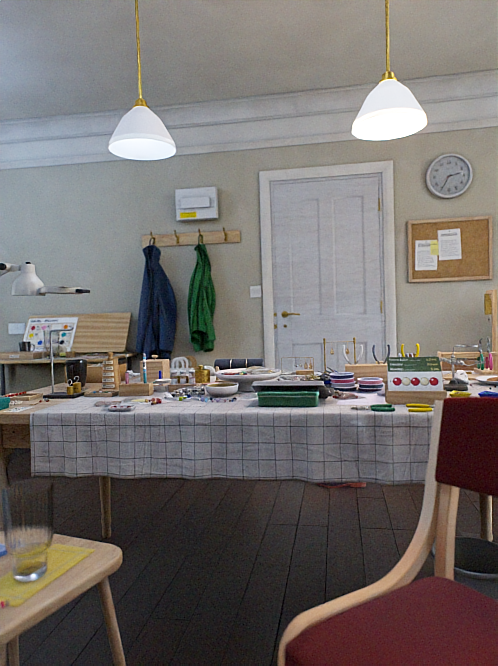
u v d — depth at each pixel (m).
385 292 3.705
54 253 4.135
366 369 1.900
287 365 3.859
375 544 2.247
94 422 1.487
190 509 2.715
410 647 0.830
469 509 2.608
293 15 2.725
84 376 2.076
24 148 4.141
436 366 1.479
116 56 3.090
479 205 3.588
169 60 3.153
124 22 2.744
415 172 3.650
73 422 1.499
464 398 1.099
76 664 1.538
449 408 1.115
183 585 1.956
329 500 2.784
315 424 1.380
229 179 3.874
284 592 1.885
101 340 3.930
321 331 3.807
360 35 2.943
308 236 3.807
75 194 4.085
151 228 3.992
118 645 1.257
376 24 2.838
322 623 0.910
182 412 1.450
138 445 1.470
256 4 2.620
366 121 1.857
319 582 1.946
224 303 3.919
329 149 3.743
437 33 2.956
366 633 0.866
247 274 3.880
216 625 1.700
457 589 1.015
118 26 2.779
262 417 1.406
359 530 2.393
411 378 1.481
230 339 3.922
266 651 1.563
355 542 2.271
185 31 2.843
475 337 3.627
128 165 4.002
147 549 2.267
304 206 3.804
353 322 3.765
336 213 3.767
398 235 3.686
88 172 4.059
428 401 1.447
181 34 2.871
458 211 3.612
